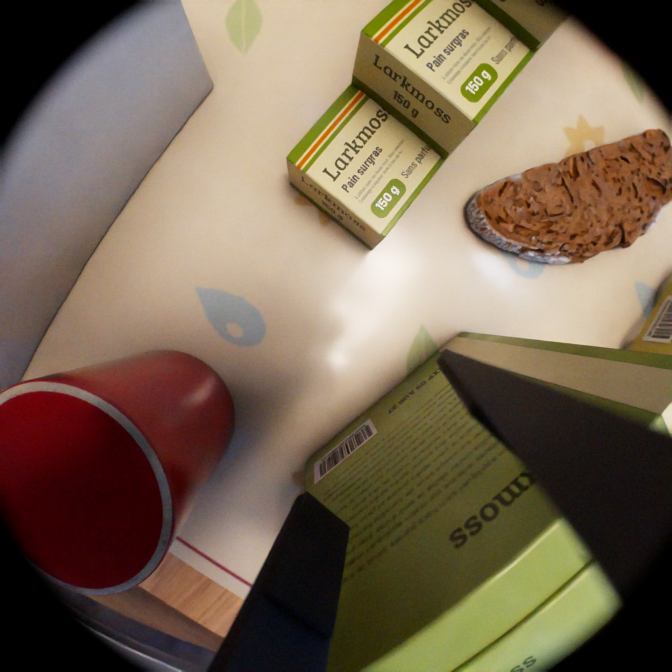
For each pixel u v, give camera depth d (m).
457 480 0.101
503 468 0.092
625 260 0.221
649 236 0.222
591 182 0.201
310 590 0.062
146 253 0.189
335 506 0.136
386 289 0.205
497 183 0.193
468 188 0.206
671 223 0.224
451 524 0.088
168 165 0.188
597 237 0.205
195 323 0.195
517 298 0.214
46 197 0.130
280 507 0.206
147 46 0.124
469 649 0.067
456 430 0.124
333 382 0.205
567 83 0.210
